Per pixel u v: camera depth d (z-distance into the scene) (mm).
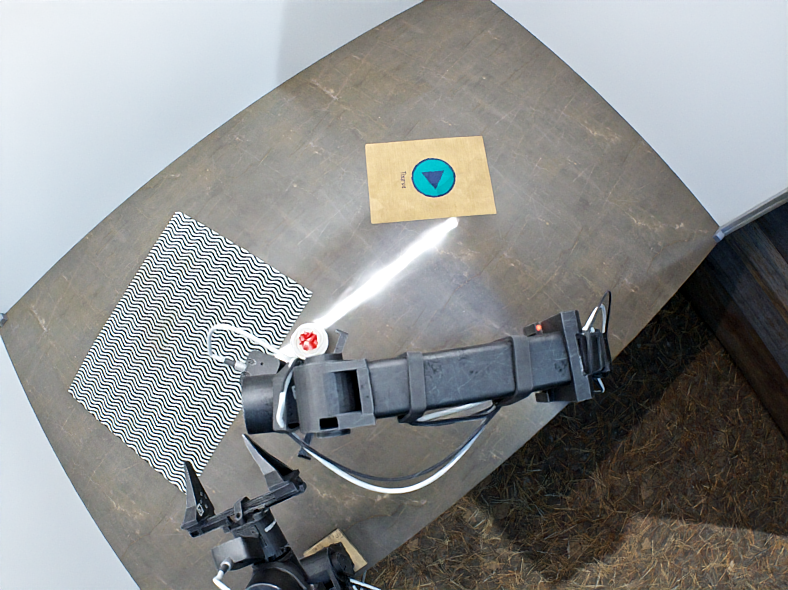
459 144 911
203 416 793
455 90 944
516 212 879
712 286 1448
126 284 851
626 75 837
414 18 994
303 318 835
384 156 906
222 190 894
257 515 486
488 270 853
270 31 797
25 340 825
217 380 808
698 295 1546
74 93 597
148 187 899
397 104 936
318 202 886
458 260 858
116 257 865
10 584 504
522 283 847
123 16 554
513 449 780
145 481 765
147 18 587
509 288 845
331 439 786
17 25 454
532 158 906
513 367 399
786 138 601
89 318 836
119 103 685
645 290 843
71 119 631
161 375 810
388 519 754
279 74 921
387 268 855
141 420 790
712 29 594
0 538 533
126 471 768
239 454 780
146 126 777
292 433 422
